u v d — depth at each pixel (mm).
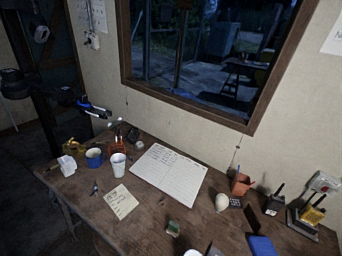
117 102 1316
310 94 659
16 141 2087
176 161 1015
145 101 1144
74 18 1193
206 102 3731
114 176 890
